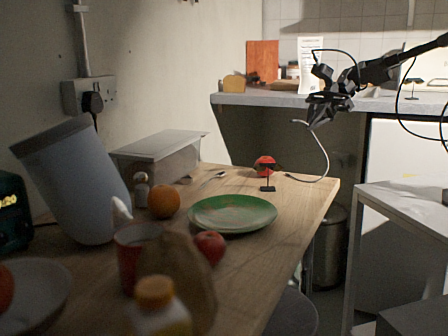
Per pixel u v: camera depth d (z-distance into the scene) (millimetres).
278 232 818
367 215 1502
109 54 1077
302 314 1018
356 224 1157
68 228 723
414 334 1118
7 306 535
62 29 927
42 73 891
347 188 2138
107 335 543
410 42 1678
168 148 1046
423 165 1366
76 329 556
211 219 869
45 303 569
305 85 1552
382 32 1839
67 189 693
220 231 788
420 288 1498
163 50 1301
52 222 873
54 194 698
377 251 1527
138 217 900
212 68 1626
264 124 2233
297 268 1867
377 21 1834
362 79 1101
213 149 1721
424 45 977
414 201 1021
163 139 1135
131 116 1192
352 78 1113
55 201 704
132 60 1166
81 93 940
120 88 1133
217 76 1675
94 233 725
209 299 516
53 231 843
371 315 1670
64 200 699
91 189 706
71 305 607
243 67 1914
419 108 1312
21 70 843
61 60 935
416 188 1106
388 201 1024
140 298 399
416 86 1562
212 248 672
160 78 1304
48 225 871
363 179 1614
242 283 651
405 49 1617
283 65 2080
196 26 1473
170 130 1244
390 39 1833
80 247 776
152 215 909
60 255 748
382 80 1082
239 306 596
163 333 399
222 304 601
